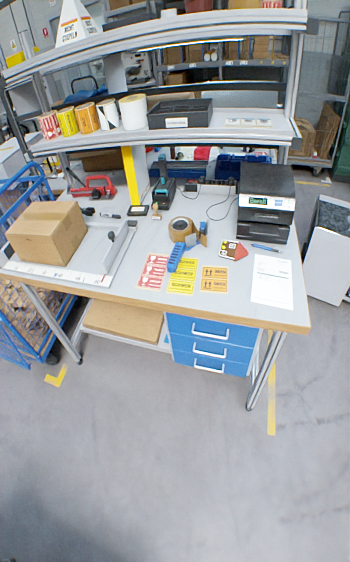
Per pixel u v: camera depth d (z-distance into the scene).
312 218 1.820
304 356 1.518
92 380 1.628
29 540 1.037
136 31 0.669
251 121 0.853
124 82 1.321
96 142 0.977
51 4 2.859
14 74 0.843
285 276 0.815
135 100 0.891
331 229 1.439
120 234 0.998
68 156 1.928
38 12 2.960
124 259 0.984
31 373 1.710
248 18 0.571
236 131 0.799
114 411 1.478
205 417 1.388
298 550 0.897
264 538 0.964
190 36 0.914
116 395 1.543
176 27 0.637
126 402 1.507
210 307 0.781
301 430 1.247
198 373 1.567
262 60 2.224
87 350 1.784
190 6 0.885
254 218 0.871
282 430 1.269
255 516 1.034
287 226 0.866
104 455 1.317
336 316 1.655
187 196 1.221
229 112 0.969
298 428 1.257
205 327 0.909
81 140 0.988
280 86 0.918
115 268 0.940
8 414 1.517
